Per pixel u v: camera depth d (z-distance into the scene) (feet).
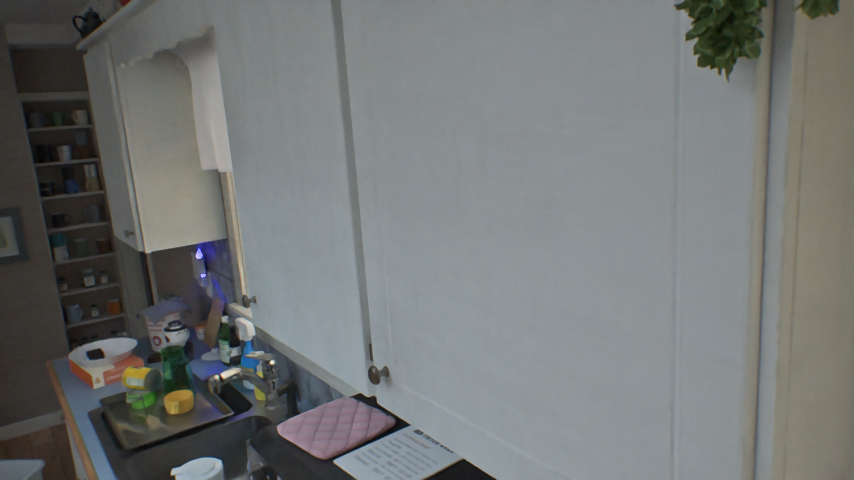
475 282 2.420
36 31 12.532
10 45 12.607
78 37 12.157
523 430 2.343
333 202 3.267
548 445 2.245
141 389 6.982
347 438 3.519
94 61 7.844
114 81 7.304
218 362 8.236
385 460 3.310
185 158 7.816
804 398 1.702
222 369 7.994
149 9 5.670
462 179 2.375
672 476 1.840
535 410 2.268
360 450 3.425
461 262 2.470
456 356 2.610
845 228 1.707
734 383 1.622
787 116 1.469
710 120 1.551
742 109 1.484
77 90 13.946
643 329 1.823
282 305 4.112
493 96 2.159
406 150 2.643
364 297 3.249
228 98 4.250
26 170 12.739
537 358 2.211
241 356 7.661
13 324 12.962
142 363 8.031
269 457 3.518
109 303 14.969
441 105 2.399
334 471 3.267
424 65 2.441
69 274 14.653
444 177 2.463
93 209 14.478
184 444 6.309
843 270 1.734
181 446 6.294
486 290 2.375
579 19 1.814
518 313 2.251
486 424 2.524
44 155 13.809
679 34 1.587
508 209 2.198
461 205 2.407
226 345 7.974
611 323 1.915
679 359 1.754
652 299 1.780
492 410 2.475
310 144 3.366
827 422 1.805
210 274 9.102
